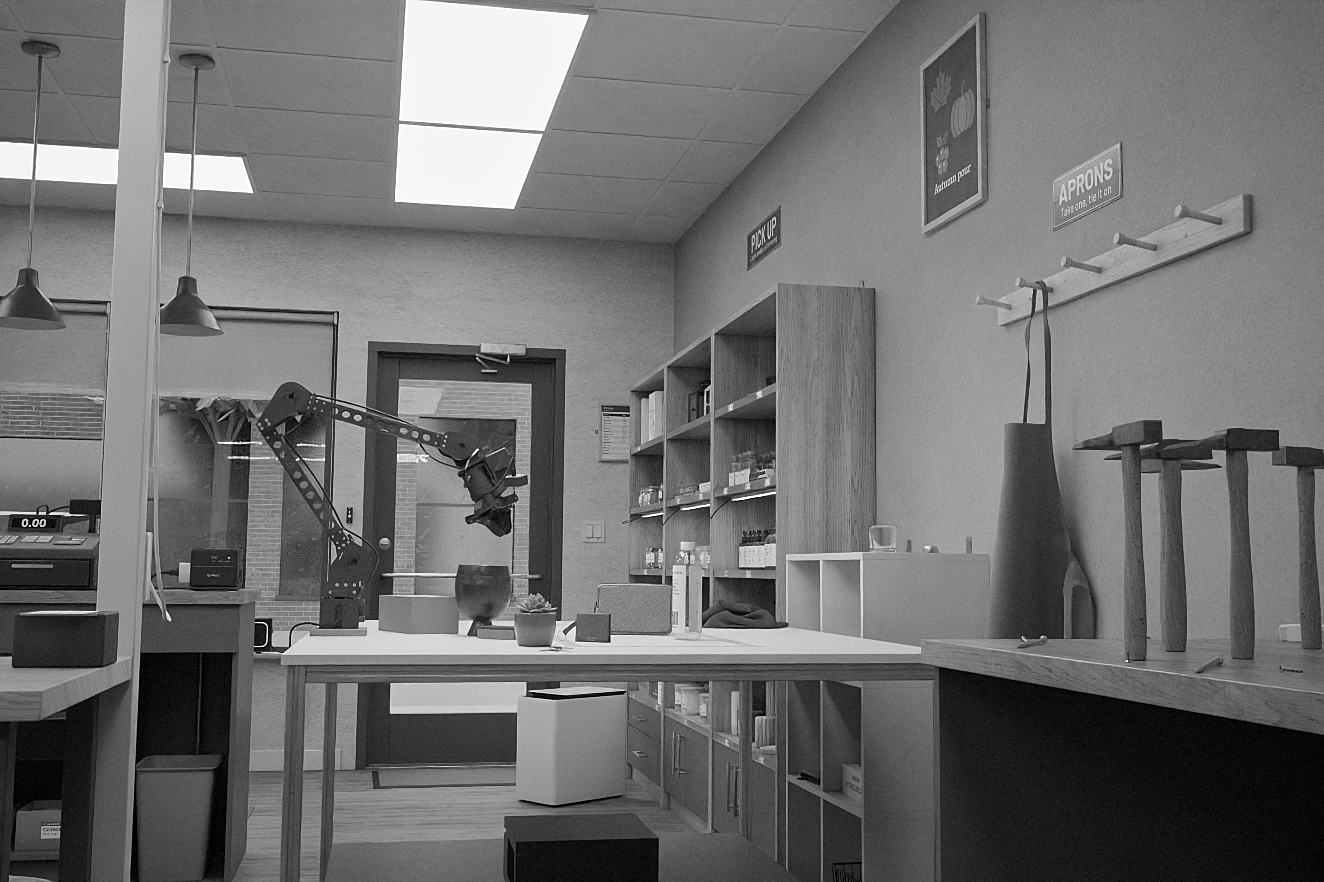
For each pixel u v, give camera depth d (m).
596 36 4.532
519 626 2.704
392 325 7.054
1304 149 2.339
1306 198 2.330
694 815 5.314
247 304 6.921
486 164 5.939
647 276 7.346
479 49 4.622
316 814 5.571
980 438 3.565
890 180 4.254
